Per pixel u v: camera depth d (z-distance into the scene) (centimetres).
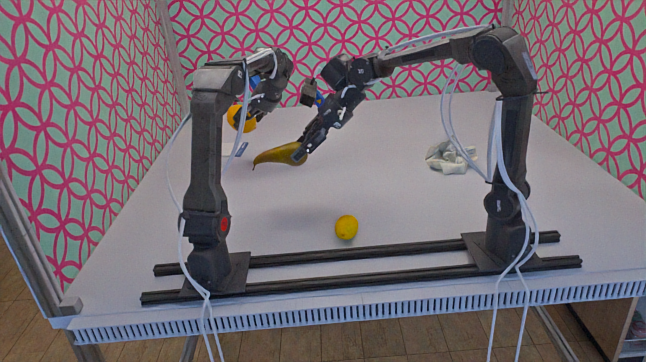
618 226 101.2
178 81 180.5
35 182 88.4
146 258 103.5
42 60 94.0
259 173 137.4
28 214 85.6
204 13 170.9
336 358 178.2
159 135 157.8
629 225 101.3
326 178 131.4
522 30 166.1
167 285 94.7
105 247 108.6
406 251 97.5
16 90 85.1
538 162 130.6
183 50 177.0
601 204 109.4
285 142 157.1
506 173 76.5
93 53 115.9
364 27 175.9
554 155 133.8
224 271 90.4
